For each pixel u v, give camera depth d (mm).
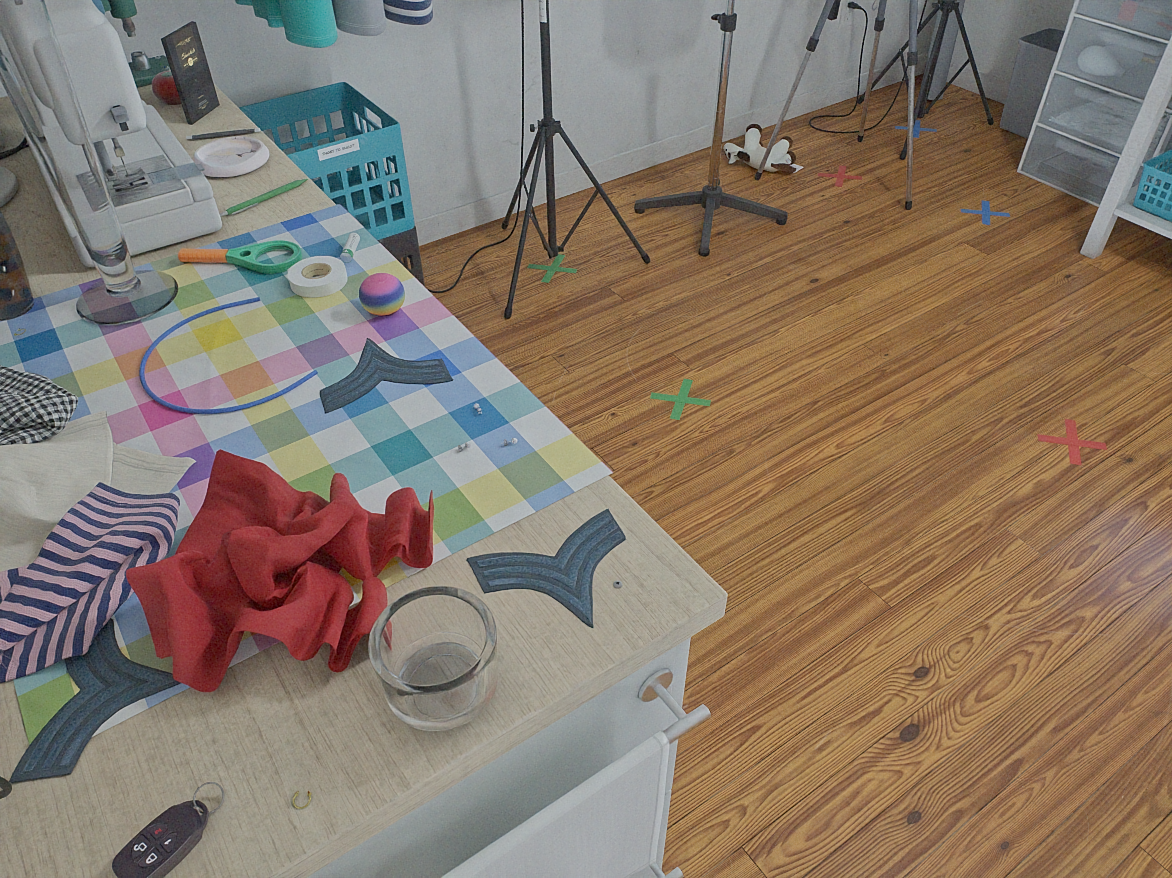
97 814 609
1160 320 2449
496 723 655
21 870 583
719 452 2094
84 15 965
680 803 1482
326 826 601
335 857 612
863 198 2975
